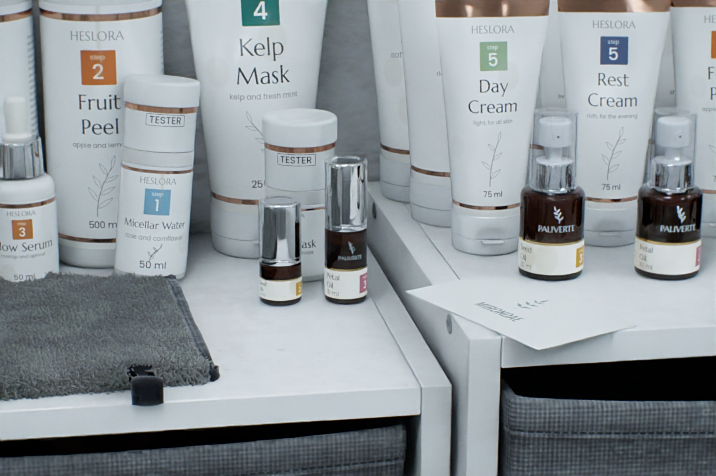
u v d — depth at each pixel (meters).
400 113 1.068
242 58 1.044
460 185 0.973
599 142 0.979
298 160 1.004
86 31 1.007
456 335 0.876
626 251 0.986
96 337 0.910
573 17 0.972
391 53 1.065
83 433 0.847
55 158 1.039
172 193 1.005
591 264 0.963
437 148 1.018
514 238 0.979
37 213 0.988
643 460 0.865
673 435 0.862
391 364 0.898
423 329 0.957
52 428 0.844
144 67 1.025
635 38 0.973
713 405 0.861
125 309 0.950
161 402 0.845
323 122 1.004
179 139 1.002
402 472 0.887
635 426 0.858
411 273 0.983
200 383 0.867
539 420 0.853
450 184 1.022
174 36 1.092
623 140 0.979
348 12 1.106
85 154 1.027
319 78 1.114
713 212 1.006
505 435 0.865
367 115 1.126
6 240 0.989
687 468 0.869
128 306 0.956
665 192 0.926
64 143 1.031
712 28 0.991
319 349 0.919
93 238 1.041
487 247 0.975
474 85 0.958
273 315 0.970
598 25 0.973
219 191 1.066
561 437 0.856
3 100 1.013
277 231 0.971
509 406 0.854
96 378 0.857
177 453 0.860
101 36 1.008
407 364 0.898
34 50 1.037
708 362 1.167
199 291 1.010
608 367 1.158
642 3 0.972
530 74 0.963
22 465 0.848
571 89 0.980
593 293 0.915
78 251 1.046
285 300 0.982
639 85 0.976
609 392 1.163
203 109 1.058
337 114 1.123
